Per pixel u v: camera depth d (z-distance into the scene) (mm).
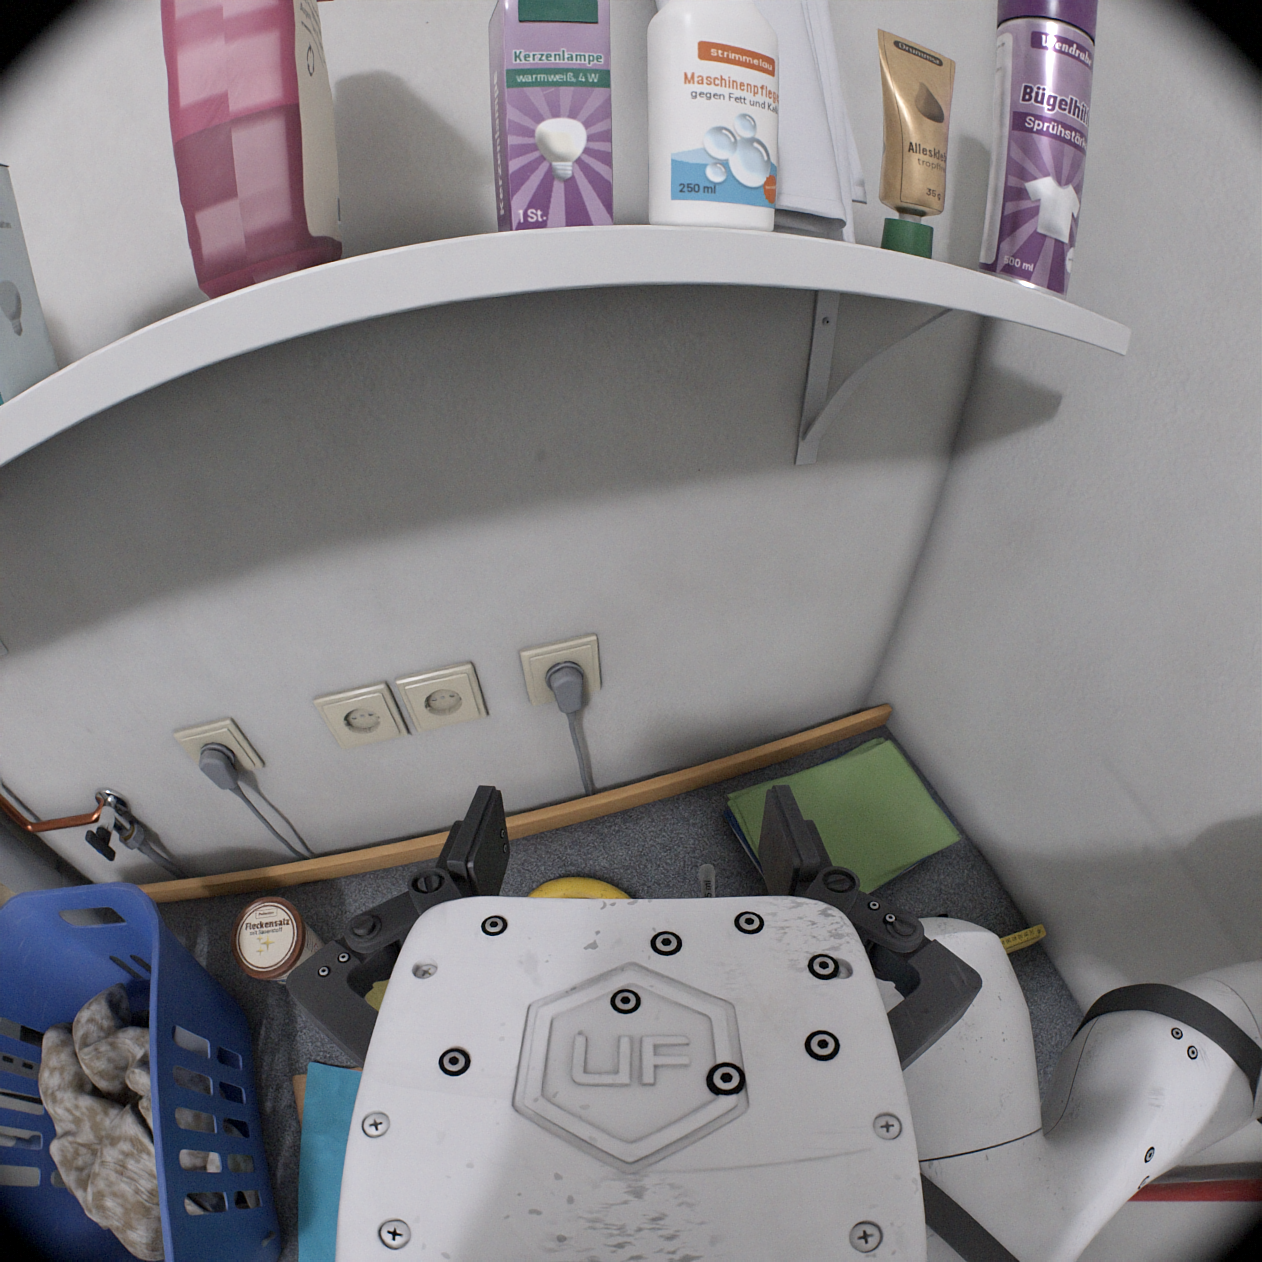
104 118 124
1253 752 250
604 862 637
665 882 616
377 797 617
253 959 431
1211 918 276
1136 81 149
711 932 101
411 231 275
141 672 397
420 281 141
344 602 439
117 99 120
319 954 111
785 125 218
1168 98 137
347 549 410
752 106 153
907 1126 59
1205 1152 194
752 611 613
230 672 438
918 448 530
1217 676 285
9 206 80
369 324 307
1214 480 257
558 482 437
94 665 368
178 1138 216
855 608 673
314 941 493
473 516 431
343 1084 409
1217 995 139
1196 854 305
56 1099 212
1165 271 228
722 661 653
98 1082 256
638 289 350
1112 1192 90
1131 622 372
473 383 361
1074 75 123
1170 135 155
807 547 575
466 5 171
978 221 360
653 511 485
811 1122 61
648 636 586
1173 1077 115
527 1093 67
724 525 521
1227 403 223
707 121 155
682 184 175
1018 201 200
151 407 273
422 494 404
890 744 708
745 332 396
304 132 112
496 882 162
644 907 109
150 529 327
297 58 90
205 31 64
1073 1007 429
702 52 132
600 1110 66
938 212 191
